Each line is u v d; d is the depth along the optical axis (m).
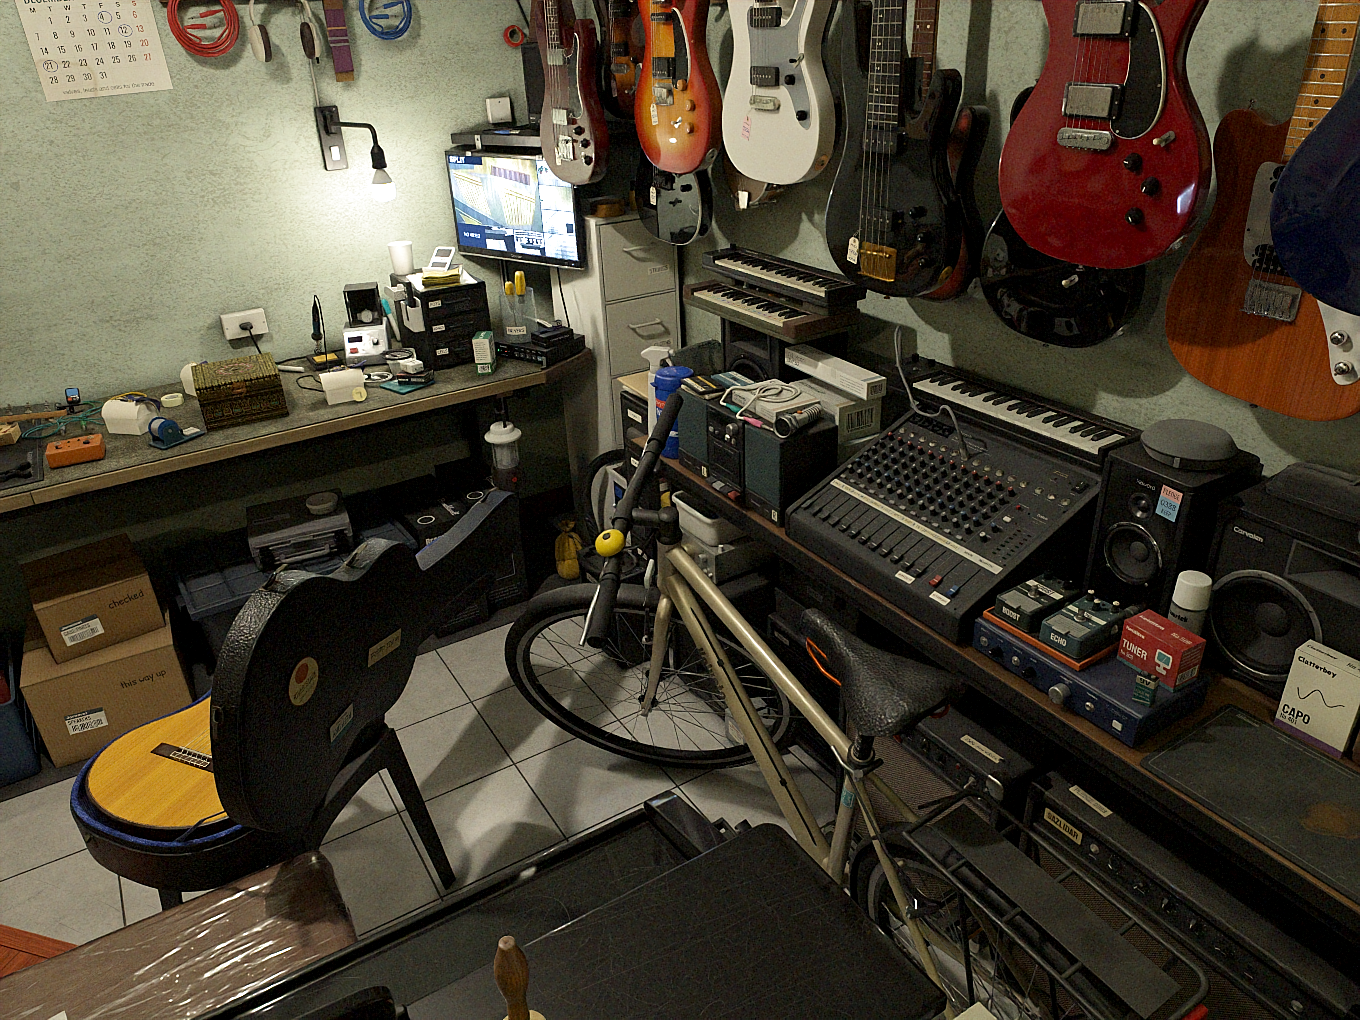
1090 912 1.124
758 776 2.404
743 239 2.665
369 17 2.682
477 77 2.949
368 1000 0.679
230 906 1.492
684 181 2.482
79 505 2.803
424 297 2.692
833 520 1.859
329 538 2.701
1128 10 1.242
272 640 1.383
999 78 1.816
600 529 3.335
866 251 1.750
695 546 2.452
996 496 1.755
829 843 1.830
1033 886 1.166
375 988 0.688
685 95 2.157
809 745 2.453
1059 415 1.804
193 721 1.766
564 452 3.620
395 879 2.159
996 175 1.885
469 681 2.797
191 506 2.974
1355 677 1.286
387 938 1.083
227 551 2.778
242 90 2.632
